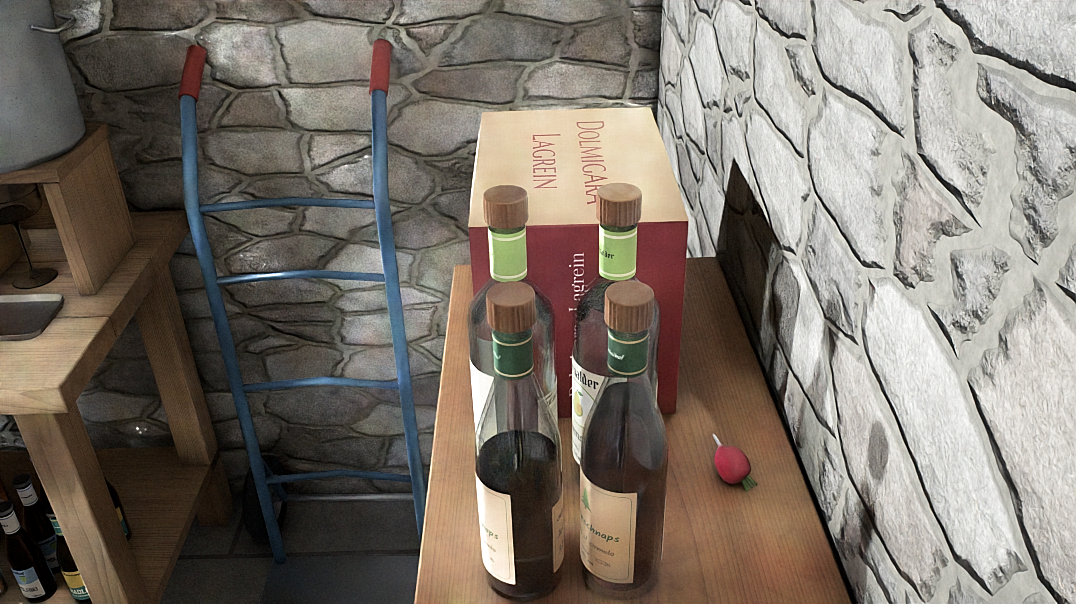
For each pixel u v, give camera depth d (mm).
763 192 977
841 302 740
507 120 1035
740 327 1053
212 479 2096
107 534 1564
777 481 833
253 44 1676
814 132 795
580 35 1677
